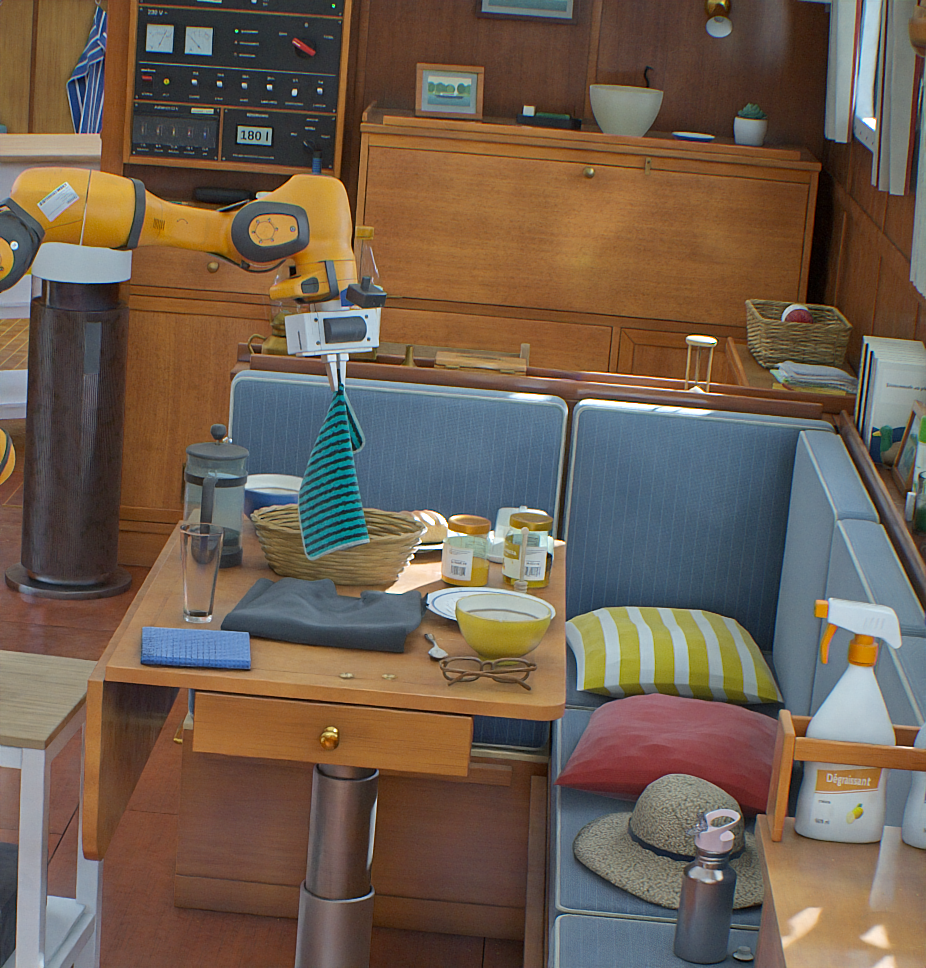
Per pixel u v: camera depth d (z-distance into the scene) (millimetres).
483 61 6471
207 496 3905
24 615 6169
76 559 6322
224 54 6463
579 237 6167
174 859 4774
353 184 6599
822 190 6381
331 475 3790
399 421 4650
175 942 4419
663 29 6396
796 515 4436
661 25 6394
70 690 3933
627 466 4630
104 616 6200
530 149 6115
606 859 3668
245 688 3491
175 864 4752
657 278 6176
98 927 4198
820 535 4080
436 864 4494
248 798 4493
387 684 3499
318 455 3805
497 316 6260
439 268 6227
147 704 3989
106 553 6363
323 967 4024
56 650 5925
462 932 4521
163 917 4518
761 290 6157
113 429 6269
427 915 4518
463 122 6104
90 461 6255
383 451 4670
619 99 6126
